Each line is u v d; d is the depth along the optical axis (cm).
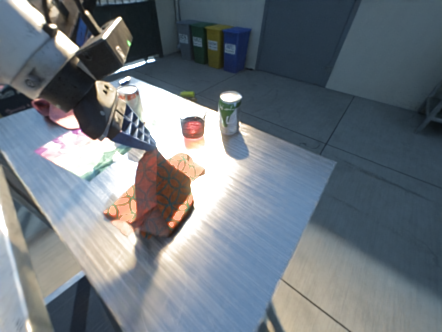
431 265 108.6
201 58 344.8
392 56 222.3
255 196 38.5
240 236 32.5
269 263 29.5
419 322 90.6
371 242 117.8
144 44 342.1
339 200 139.8
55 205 36.6
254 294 26.6
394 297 97.6
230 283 27.5
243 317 24.8
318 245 116.2
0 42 16.5
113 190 39.2
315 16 246.0
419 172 160.7
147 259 29.8
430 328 89.1
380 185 150.2
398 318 91.6
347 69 254.6
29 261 31.2
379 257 111.5
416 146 185.6
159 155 32.0
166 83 288.6
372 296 97.8
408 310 93.8
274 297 97.1
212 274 28.4
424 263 109.4
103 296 26.3
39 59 18.2
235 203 37.3
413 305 95.3
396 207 135.9
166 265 29.2
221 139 51.8
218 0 311.2
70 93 20.9
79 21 28.7
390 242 117.9
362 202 138.7
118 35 20.2
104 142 50.4
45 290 98.4
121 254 30.3
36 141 50.5
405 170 162.2
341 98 257.9
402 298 97.3
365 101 252.3
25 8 17.5
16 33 16.9
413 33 203.6
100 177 41.7
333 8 231.8
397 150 181.0
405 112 232.5
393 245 116.6
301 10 251.8
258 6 280.2
